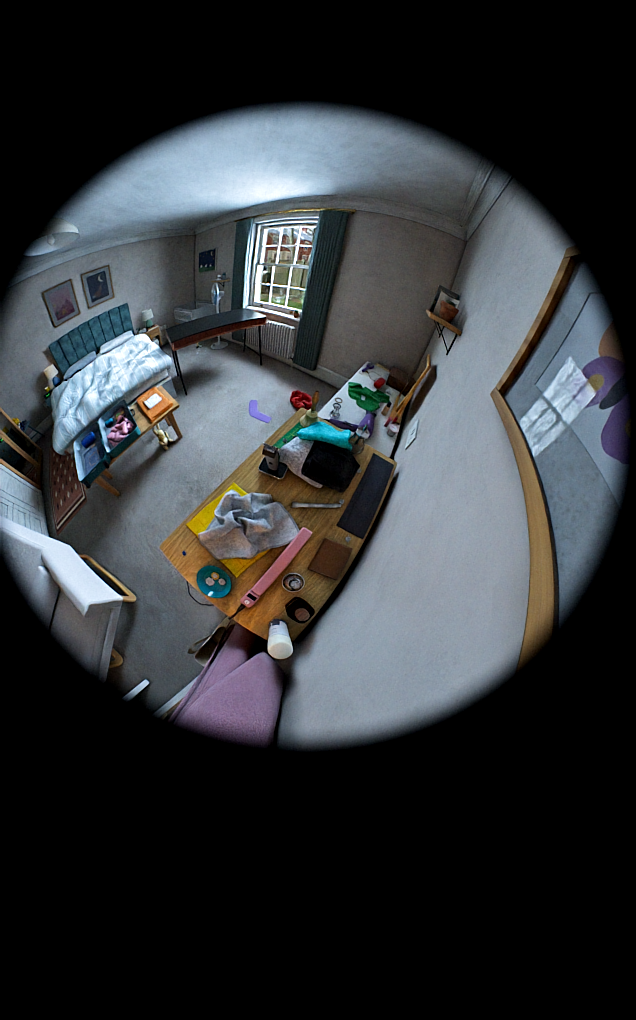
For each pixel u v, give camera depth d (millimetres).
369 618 189
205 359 2593
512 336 177
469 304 477
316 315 1912
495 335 251
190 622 583
